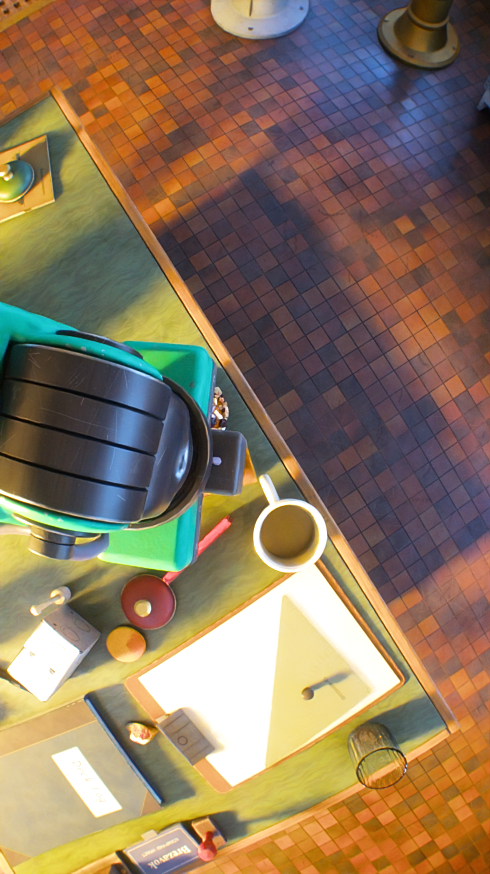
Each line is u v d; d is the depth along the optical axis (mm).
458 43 1687
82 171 752
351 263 1625
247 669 686
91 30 1717
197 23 1716
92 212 745
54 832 642
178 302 733
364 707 682
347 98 1681
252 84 1686
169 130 1669
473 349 1602
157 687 683
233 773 671
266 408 1587
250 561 703
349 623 691
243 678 685
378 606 698
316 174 1652
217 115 1673
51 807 646
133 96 1684
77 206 747
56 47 1711
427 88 1689
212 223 1636
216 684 684
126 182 1651
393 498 1564
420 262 1626
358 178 1651
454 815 1466
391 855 1454
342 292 1617
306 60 1697
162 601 674
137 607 649
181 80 1689
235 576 702
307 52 1701
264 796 672
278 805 670
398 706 685
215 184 1649
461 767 1484
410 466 1572
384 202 1644
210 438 244
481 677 1513
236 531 707
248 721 679
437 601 1537
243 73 1691
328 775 675
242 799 671
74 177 751
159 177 1652
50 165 754
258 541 618
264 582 701
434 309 1613
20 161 726
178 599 699
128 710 684
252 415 722
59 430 146
